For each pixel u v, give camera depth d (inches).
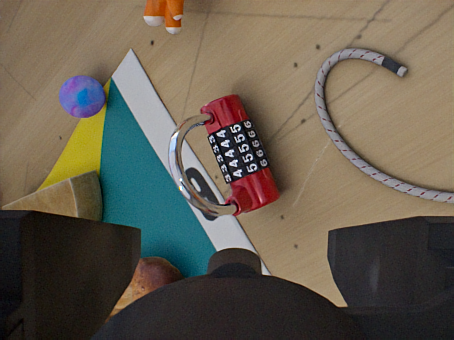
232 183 13.62
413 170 12.20
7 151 21.61
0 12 19.79
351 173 13.10
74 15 17.53
